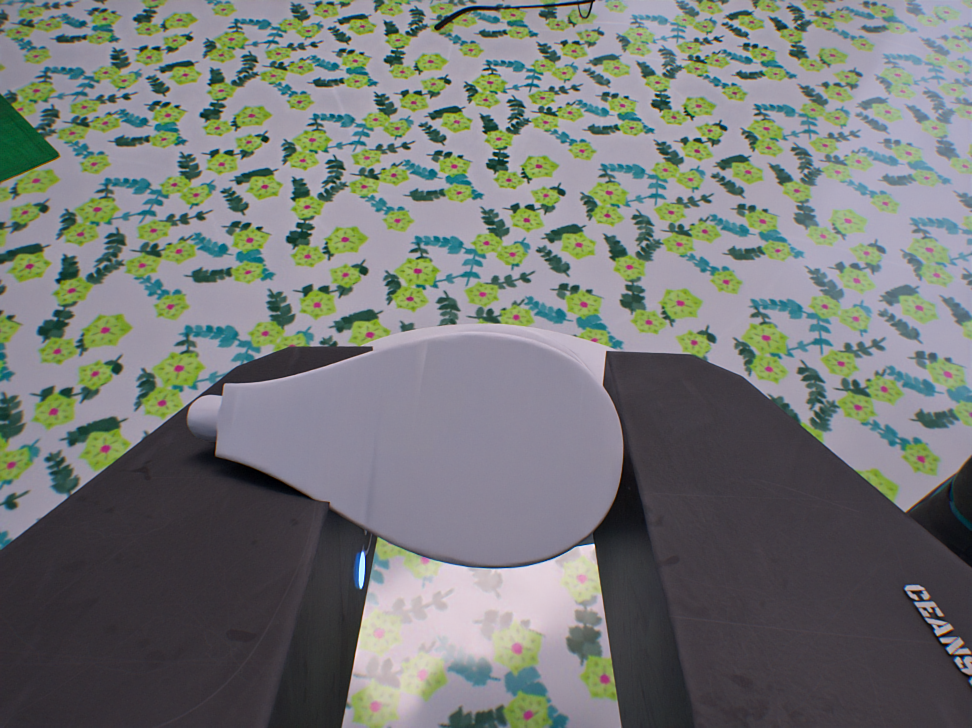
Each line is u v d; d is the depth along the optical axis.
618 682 0.084
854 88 0.640
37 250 0.489
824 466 0.078
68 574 0.065
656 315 0.479
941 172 0.578
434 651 0.351
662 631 0.063
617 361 0.095
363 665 0.346
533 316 0.474
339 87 0.608
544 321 0.472
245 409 0.074
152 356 0.443
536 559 0.072
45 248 0.490
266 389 0.074
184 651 0.058
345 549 0.081
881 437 0.432
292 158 0.554
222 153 0.554
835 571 0.066
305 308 0.470
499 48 0.652
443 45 0.651
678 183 0.557
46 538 0.068
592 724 0.335
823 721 0.054
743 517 0.071
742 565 0.066
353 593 0.086
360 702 0.337
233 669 0.057
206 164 0.546
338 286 0.482
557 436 0.073
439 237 0.512
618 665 0.084
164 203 0.520
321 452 0.073
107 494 0.073
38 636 0.059
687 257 0.511
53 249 0.490
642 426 0.083
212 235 0.504
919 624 0.061
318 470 0.073
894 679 0.057
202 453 0.079
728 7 0.710
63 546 0.067
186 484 0.074
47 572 0.065
